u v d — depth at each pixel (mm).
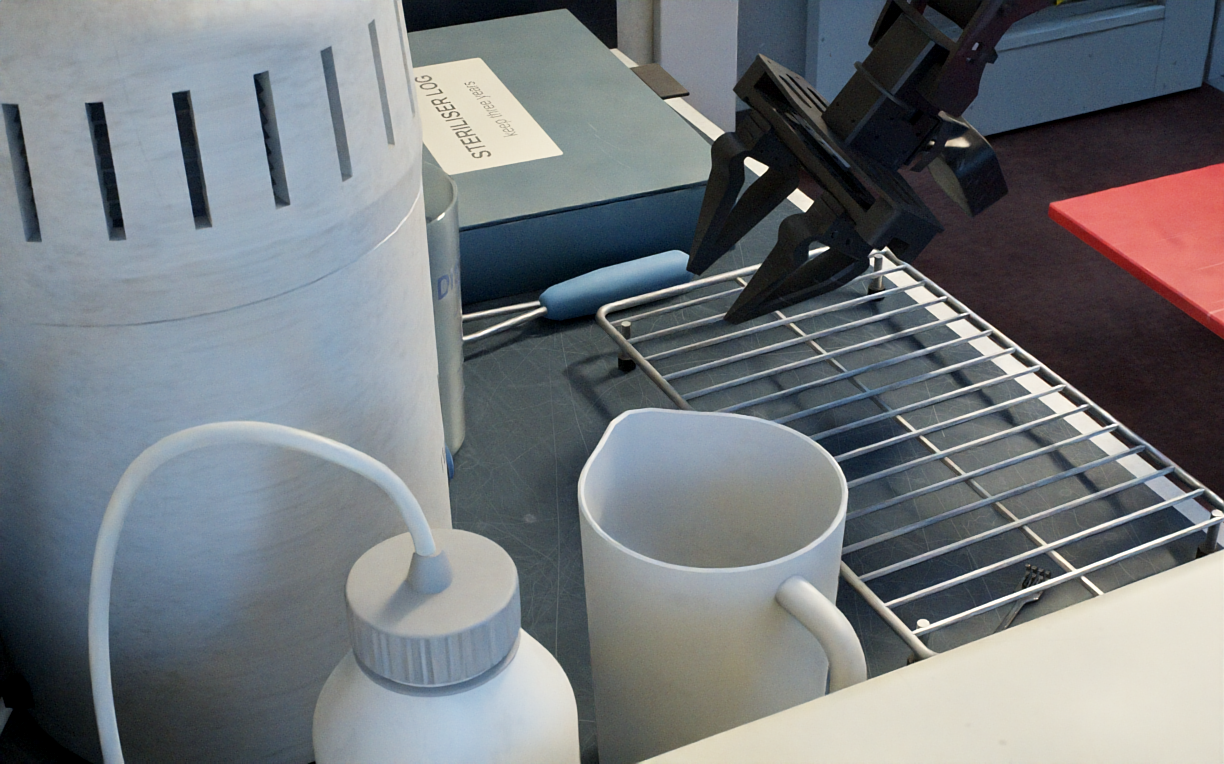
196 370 618
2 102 560
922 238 859
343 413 664
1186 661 546
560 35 1315
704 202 937
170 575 664
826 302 1076
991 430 954
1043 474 918
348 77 609
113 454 633
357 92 615
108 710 546
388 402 685
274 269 612
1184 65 3434
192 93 568
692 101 1501
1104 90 3371
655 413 706
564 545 873
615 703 681
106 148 577
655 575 625
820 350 978
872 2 3020
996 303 2772
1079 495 902
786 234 873
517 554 867
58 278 590
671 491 723
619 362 1010
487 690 534
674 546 736
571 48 1292
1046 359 2627
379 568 540
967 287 2818
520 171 1113
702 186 1101
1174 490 904
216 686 698
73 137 565
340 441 668
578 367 1016
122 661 690
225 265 600
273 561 674
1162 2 3330
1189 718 524
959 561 857
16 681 737
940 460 889
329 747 544
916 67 864
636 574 630
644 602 635
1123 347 2653
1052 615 569
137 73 559
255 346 624
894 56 870
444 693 526
